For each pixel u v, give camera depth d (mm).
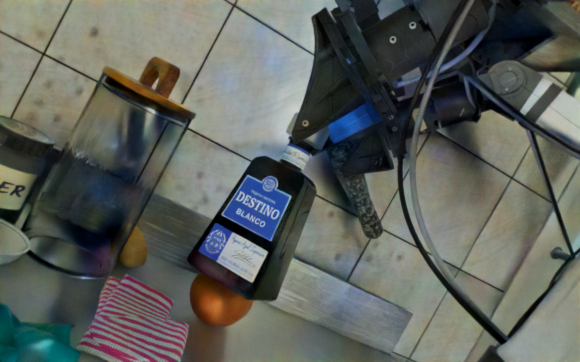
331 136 528
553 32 703
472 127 942
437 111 727
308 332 846
